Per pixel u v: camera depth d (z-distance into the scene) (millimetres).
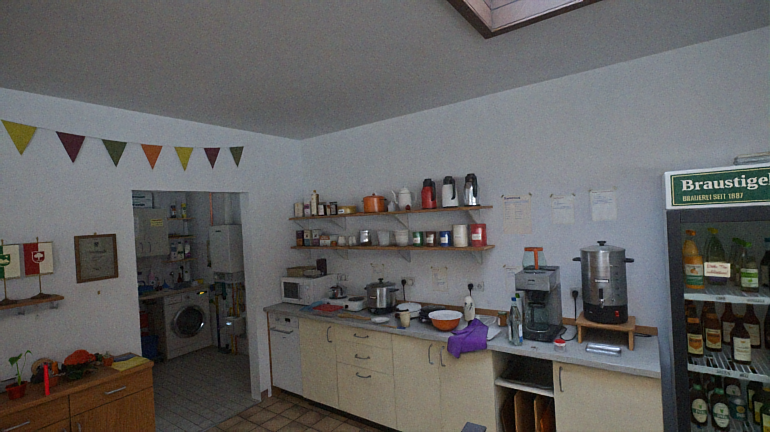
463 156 3036
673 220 1749
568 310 2627
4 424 1942
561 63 2343
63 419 2141
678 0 1687
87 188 2565
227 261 4525
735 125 2092
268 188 3784
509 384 2335
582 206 2548
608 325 2169
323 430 3054
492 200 2911
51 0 1436
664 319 2313
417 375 2698
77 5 1475
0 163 2230
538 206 2714
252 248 3604
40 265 2294
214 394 3816
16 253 2194
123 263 2721
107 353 2476
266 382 3676
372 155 3578
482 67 2332
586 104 2509
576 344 2244
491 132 2893
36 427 2040
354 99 2819
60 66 2002
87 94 2427
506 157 2834
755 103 2043
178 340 4976
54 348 2395
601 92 2456
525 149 2751
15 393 2053
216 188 3327
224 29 1709
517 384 2329
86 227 2552
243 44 1860
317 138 4000
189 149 3117
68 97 2463
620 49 2184
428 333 2598
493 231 2917
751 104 2052
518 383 2335
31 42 1740
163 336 4900
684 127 2219
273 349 3674
